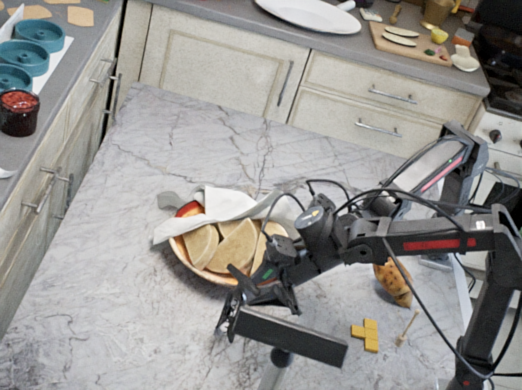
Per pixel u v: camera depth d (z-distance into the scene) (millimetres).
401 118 2472
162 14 2303
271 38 2331
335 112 2475
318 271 1353
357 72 2384
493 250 1247
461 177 1578
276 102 2465
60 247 1543
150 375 1349
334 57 2357
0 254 1454
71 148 1965
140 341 1405
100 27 1978
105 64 2182
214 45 2356
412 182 1441
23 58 1699
